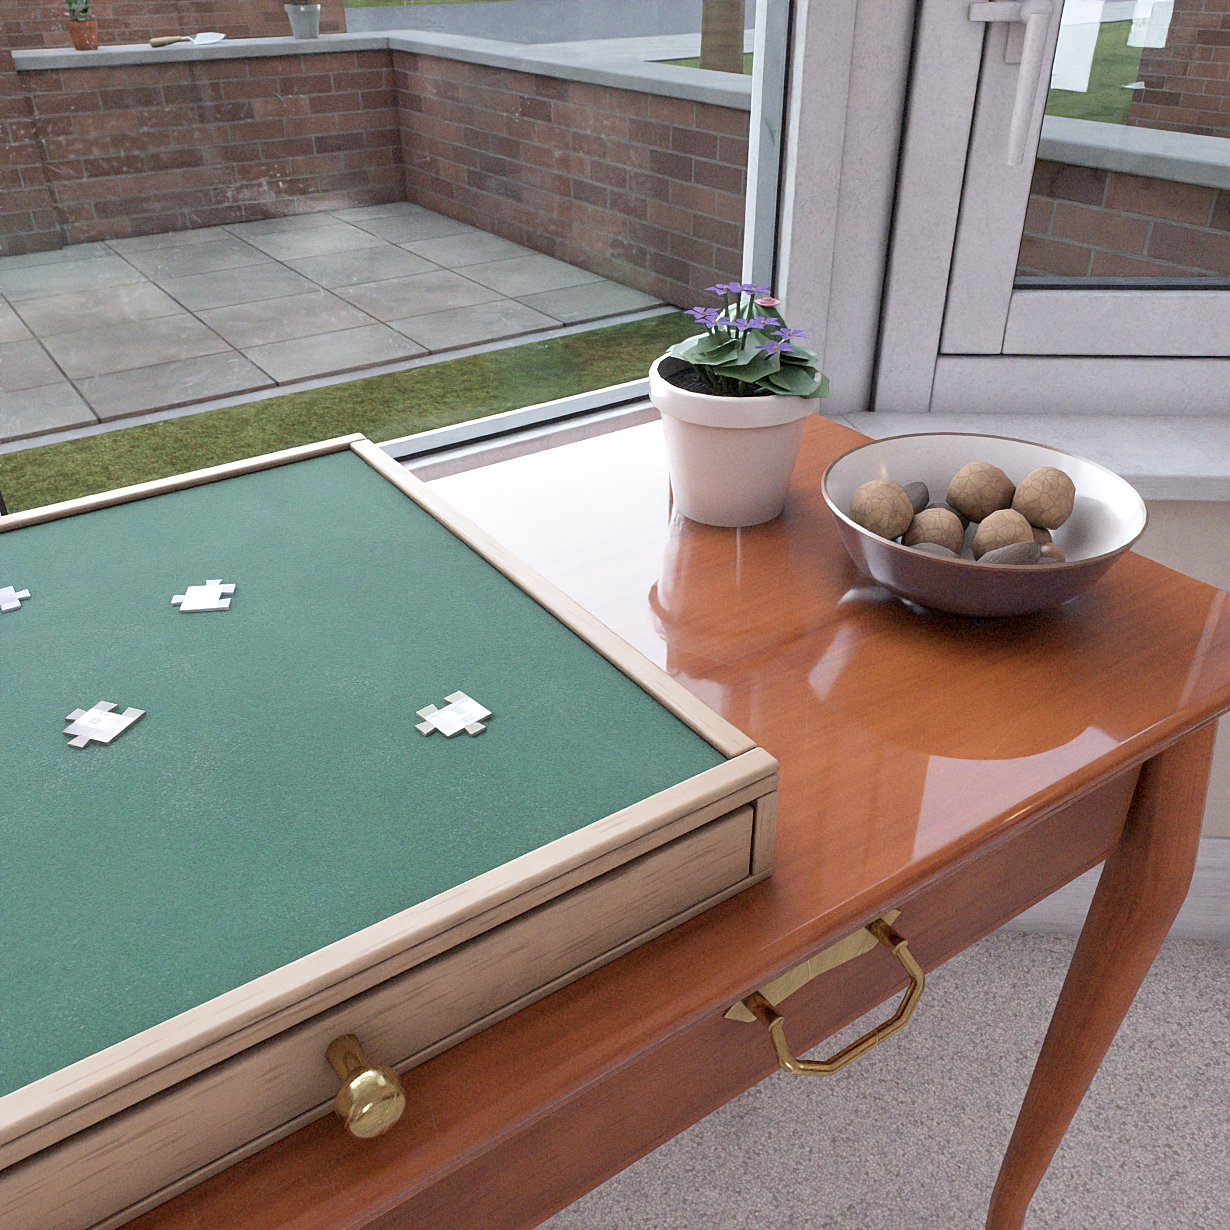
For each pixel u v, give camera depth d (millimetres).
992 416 1133
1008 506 607
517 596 501
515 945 354
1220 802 1242
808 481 721
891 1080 1169
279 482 606
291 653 463
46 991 317
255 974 321
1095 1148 1104
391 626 480
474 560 529
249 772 398
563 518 679
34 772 399
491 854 361
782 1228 1038
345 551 538
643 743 409
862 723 502
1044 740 490
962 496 607
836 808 454
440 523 564
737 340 637
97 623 484
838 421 1127
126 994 315
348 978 320
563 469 741
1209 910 1302
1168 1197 1061
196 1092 305
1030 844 549
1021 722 502
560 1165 433
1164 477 1013
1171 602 589
